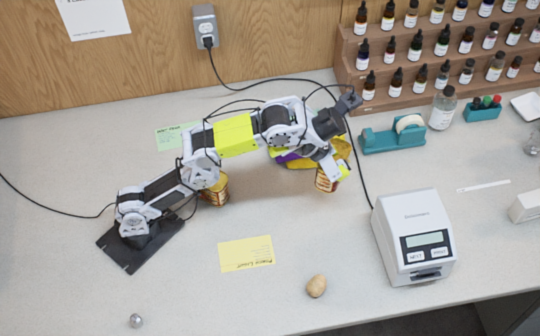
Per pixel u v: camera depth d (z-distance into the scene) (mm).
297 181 1431
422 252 1181
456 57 1535
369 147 1463
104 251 1324
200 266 1306
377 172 1439
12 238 1362
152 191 1213
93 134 1537
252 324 1224
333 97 1581
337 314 1231
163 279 1290
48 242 1353
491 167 1438
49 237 1360
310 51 1589
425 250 1183
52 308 1258
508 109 1544
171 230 1351
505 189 1399
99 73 1513
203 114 1566
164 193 1185
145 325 1230
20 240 1358
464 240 1323
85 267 1313
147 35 1437
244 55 1555
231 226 1363
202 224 1368
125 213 1222
